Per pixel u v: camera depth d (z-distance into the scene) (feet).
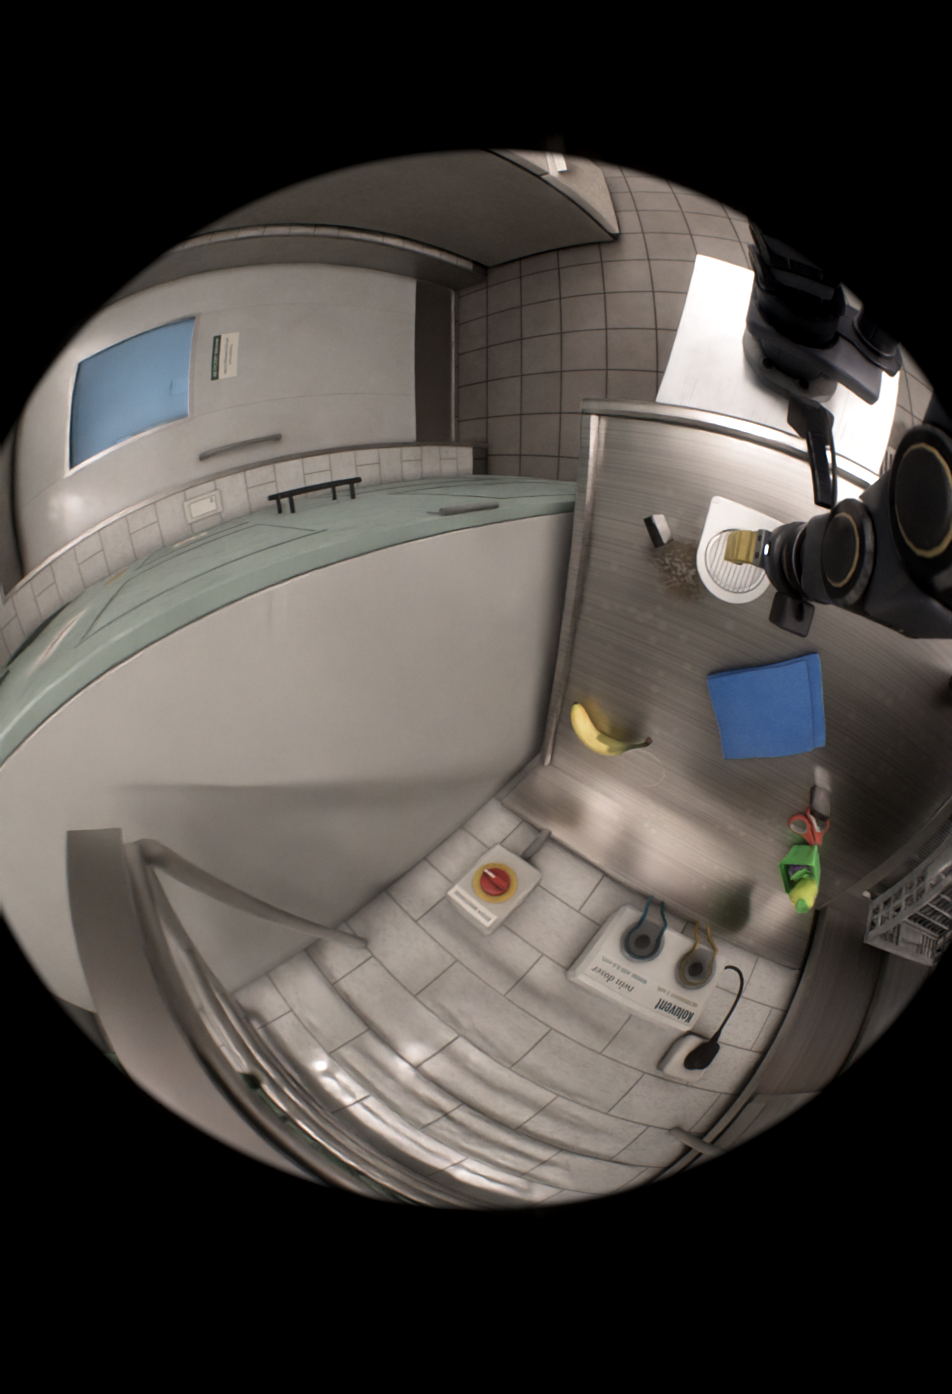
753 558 0.514
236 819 0.761
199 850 0.666
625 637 1.511
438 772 1.524
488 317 2.867
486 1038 0.939
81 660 0.313
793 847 1.131
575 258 1.509
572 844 1.830
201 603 0.522
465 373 3.752
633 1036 0.846
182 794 0.597
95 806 0.366
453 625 1.181
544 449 3.807
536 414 3.557
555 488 2.195
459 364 3.697
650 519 1.008
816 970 0.633
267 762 0.801
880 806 0.682
